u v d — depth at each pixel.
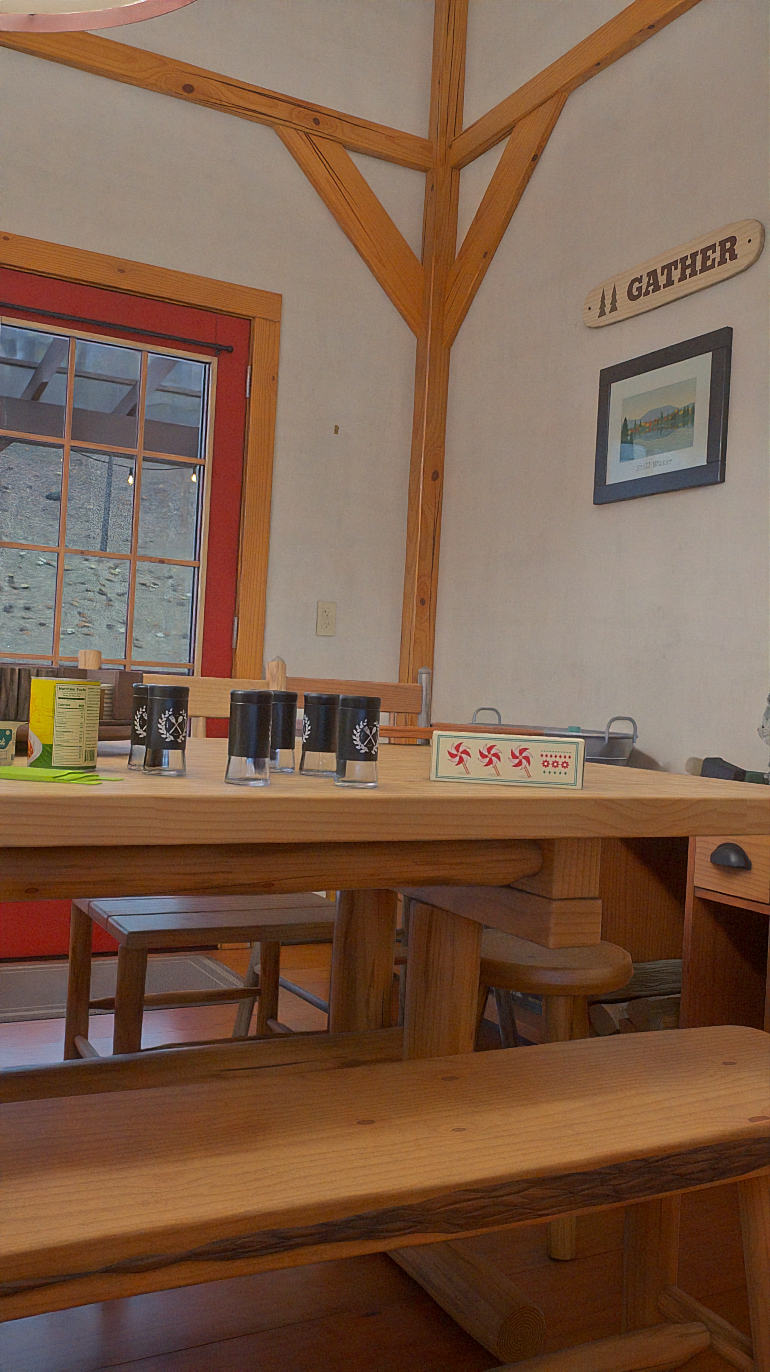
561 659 3.385
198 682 2.407
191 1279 0.892
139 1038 1.916
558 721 3.383
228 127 3.722
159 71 3.566
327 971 3.551
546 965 1.827
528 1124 1.126
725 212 2.881
